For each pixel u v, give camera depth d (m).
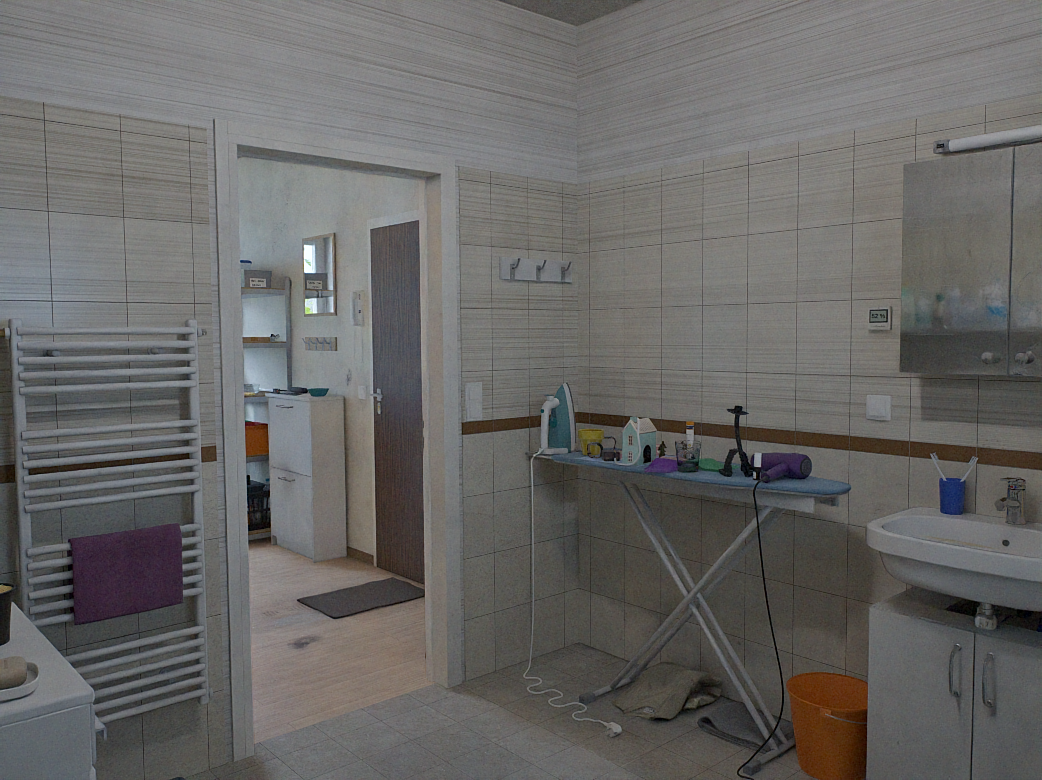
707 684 3.244
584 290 3.733
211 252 2.697
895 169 2.683
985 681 2.196
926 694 2.356
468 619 3.434
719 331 3.211
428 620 3.430
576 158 3.737
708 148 3.219
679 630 3.423
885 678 2.442
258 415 6.345
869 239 2.757
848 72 2.792
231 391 2.744
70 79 2.412
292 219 5.788
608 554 3.699
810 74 2.893
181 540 2.553
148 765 2.626
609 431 3.660
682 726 3.029
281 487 5.548
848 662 2.881
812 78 2.888
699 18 3.222
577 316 3.770
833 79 2.832
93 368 2.476
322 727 3.045
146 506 2.590
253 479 6.466
